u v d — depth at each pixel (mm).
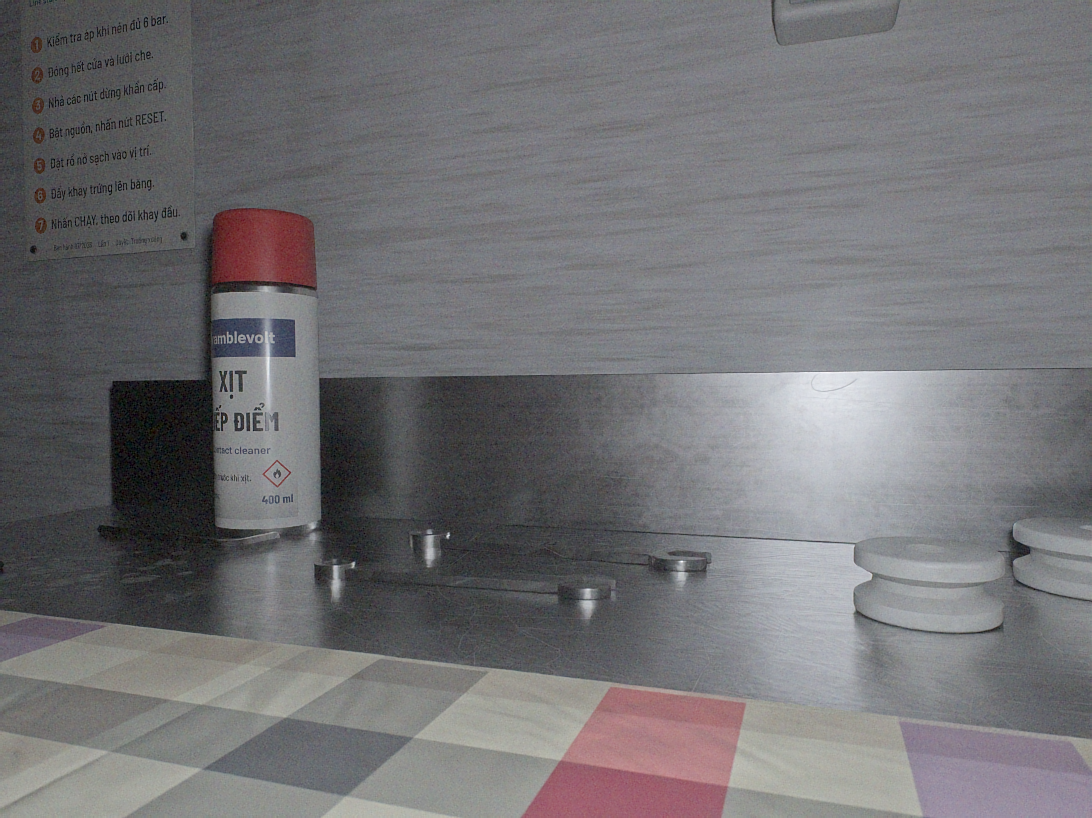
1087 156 482
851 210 527
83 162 742
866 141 522
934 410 432
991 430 423
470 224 618
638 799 168
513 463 515
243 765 184
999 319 500
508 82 604
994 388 422
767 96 542
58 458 768
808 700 223
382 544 455
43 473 775
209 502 597
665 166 567
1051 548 335
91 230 741
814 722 206
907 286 517
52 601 335
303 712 214
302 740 197
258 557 421
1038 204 491
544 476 508
